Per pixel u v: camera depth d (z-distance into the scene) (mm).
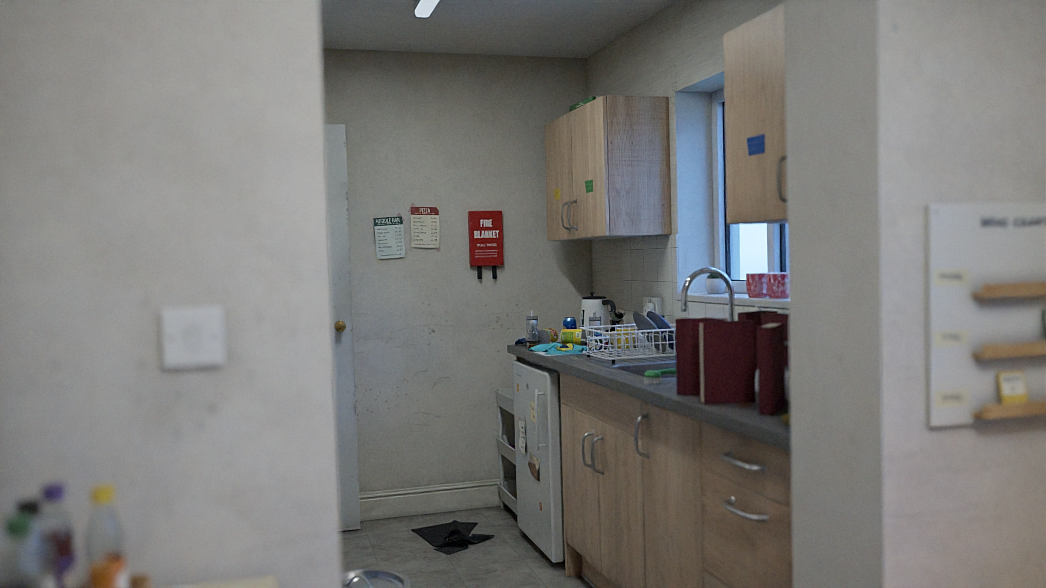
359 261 4482
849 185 1707
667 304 3924
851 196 1702
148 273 1278
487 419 4702
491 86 4642
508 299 4711
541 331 4143
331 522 1364
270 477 1336
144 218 1273
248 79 1306
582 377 3238
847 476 1750
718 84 3654
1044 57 1719
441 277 4604
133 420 1279
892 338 1643
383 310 4526
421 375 4593
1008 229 1694
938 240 1650
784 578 2074
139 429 1282
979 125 1681
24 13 1221
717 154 3800
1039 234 1716
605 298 4174
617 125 3782
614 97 3774
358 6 3696
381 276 4516
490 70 4637
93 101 1249
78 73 1242
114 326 1267
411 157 4537
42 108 1231
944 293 1658
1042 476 1755
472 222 4598
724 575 2352
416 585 3599
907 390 1657
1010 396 1693
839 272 1747
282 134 1323
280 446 1339
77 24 1240
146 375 1282
